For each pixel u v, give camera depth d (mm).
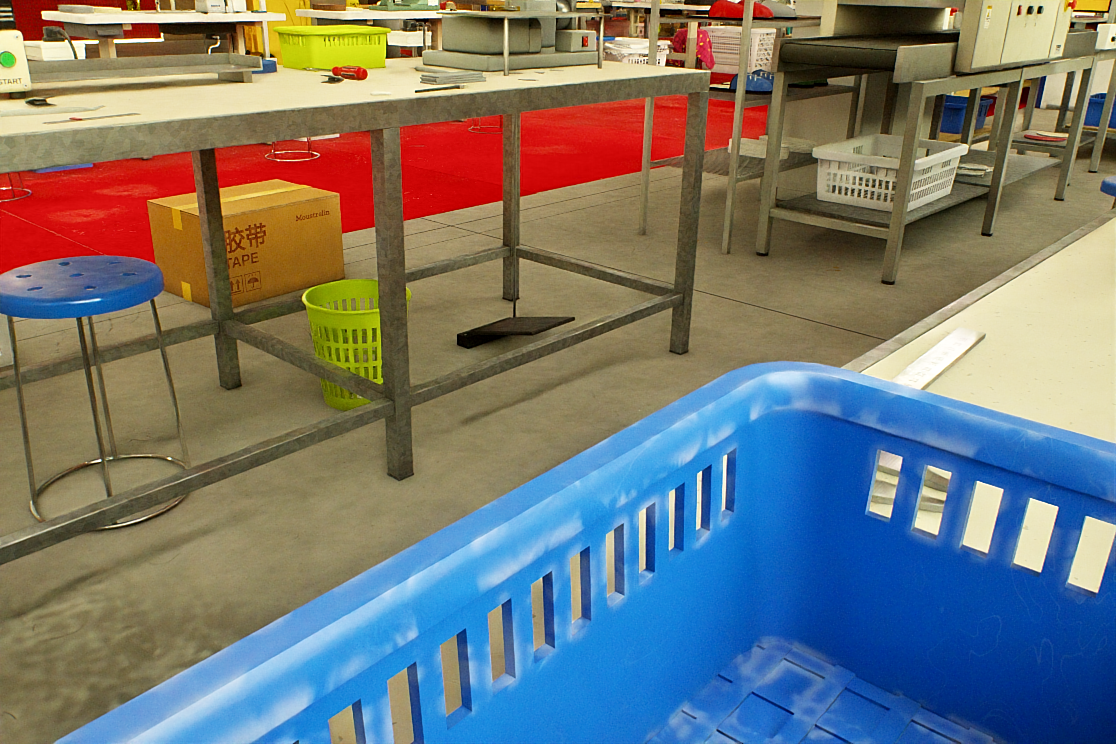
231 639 1522
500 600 191
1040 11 3708
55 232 3809
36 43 1861
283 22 9874
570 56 2451
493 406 2369
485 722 195
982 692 256
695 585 256
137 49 12430
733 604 277
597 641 223
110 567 1696
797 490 277
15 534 1454
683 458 236
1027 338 564
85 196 4417
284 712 152
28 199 4334
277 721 151
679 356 2715
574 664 217
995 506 380
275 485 1980
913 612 264
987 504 381
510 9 2410
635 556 229
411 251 3677
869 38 3744
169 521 1842
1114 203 2996
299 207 3107
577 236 3951
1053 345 553
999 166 4006
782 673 280
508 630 198
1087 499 228
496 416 2316
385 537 1807
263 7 6128
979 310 611
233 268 2972
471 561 181
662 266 3566
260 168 5141
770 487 276
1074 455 228
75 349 2656
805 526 278
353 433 2212
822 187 3724
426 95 1799
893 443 257
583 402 2405
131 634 1527
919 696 268
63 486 1956
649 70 2410
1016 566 244
